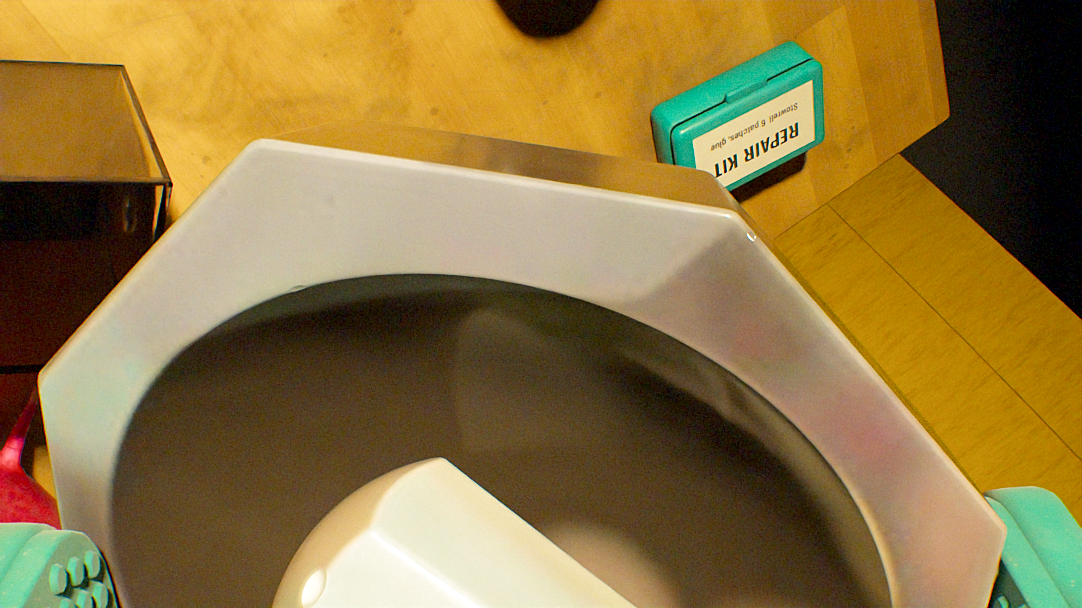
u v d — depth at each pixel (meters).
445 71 0.482
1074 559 0.102
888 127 0.637
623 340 0.107
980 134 2.105
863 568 0.109
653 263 0.095
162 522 0.128
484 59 0.487
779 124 0.556
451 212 0.097
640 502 0.130
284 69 0.446
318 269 0.103
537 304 0.106
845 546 0.110
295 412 0.126
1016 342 1.148
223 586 0.136
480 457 0.133
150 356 0.111
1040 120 2.168
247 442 0.127
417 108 0.487
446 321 0.114
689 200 0.094
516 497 0.136
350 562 0.109
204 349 0.112
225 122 0.449
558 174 0.098
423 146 0.103
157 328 0.110
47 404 0.118
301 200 0.100
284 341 0.115
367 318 0.113
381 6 0.448
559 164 0.103
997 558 0.102
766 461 0.112
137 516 0.126
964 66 1.956
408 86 0.478
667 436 0.120
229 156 0.460
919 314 1.211
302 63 0.448
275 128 0.462
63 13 0.390
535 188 0.095
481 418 0.129
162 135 0.440
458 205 0.097
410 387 0.125
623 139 0.552
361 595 0.108
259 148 0.098
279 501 0.134
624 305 0.098
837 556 0.112
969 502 0.100
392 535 0.110
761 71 0.547
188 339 0.109
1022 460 1.088
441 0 0.458
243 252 0.103
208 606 0.136
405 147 0.101
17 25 0.385
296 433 0.129
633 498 0.130
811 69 0.543
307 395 0.124
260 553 0.136
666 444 0.121
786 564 0.120
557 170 0.100
